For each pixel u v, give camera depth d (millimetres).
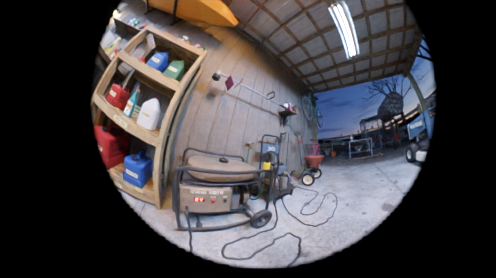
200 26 1113
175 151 568
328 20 1144
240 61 1546
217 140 933
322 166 1997
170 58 696
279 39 1993
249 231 180
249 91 1490
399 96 975
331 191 625
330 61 2108
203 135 843
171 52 642
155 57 383
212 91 1074
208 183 317
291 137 1885
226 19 946
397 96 1062
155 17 452
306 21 1361
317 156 1439
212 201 242
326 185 836
